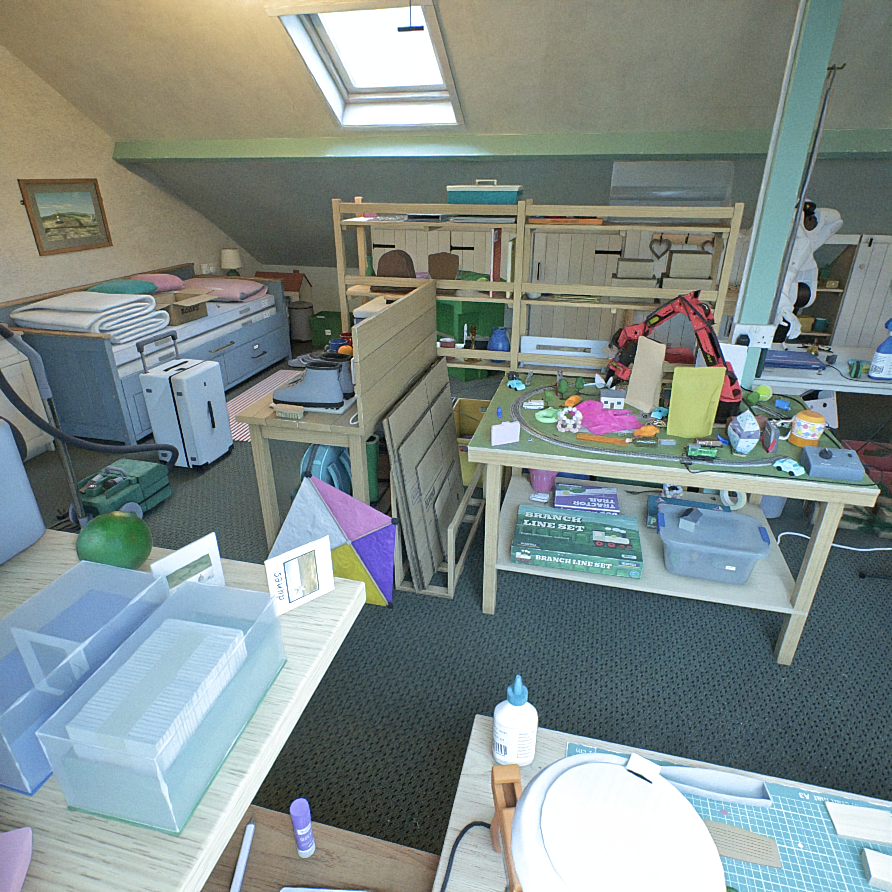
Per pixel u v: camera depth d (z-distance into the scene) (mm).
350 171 4253
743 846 746
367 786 1593
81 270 4094
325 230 5261
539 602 2277
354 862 845
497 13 2751
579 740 891
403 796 1568
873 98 2958
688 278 2455
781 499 2783
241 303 4607
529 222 2494
